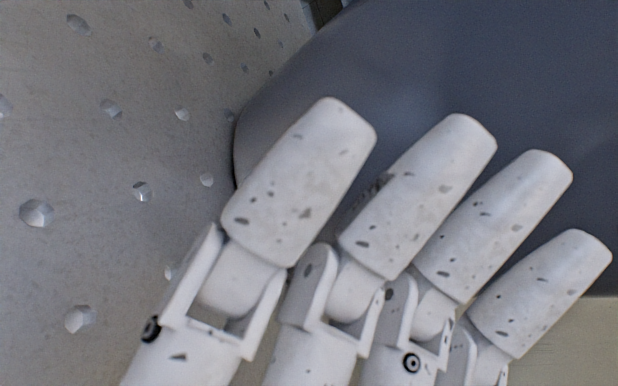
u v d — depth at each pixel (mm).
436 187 50
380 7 172
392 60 157
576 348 681
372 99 163
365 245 52
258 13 376
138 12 219
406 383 57
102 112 177
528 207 58
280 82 224
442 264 61
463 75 137
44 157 147
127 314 158
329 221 195
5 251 126
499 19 128
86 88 173
